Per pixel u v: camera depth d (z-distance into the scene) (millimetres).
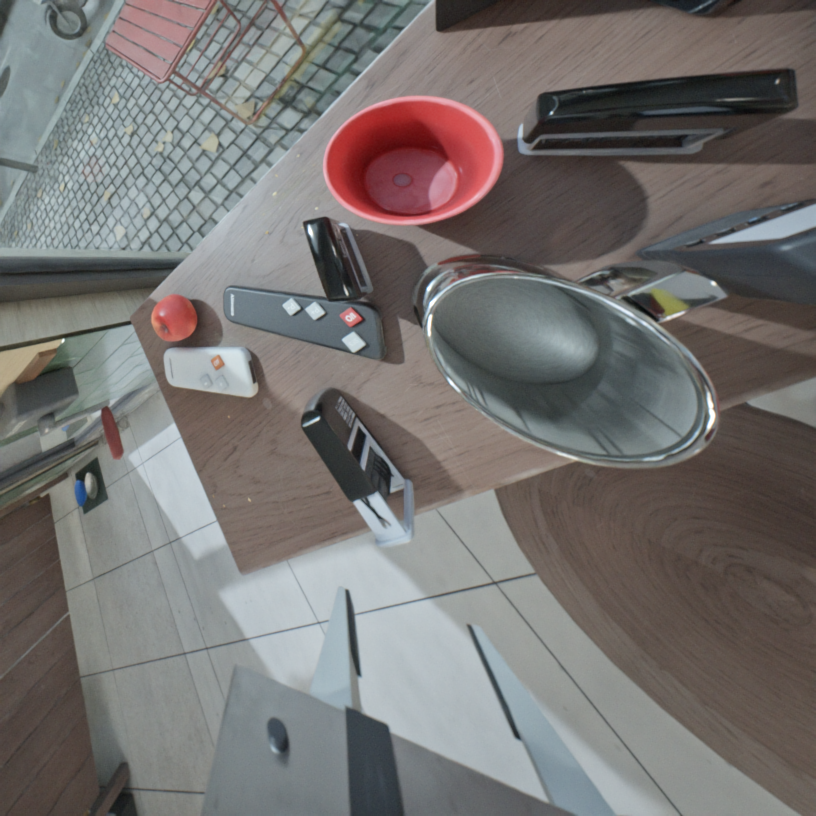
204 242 450
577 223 221
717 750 269
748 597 272
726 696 269
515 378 214
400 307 280
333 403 271
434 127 249
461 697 753
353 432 259
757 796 524
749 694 264
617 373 169
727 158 187
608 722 624
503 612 736
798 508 265
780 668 258
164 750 1214
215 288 421
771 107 145
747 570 274
